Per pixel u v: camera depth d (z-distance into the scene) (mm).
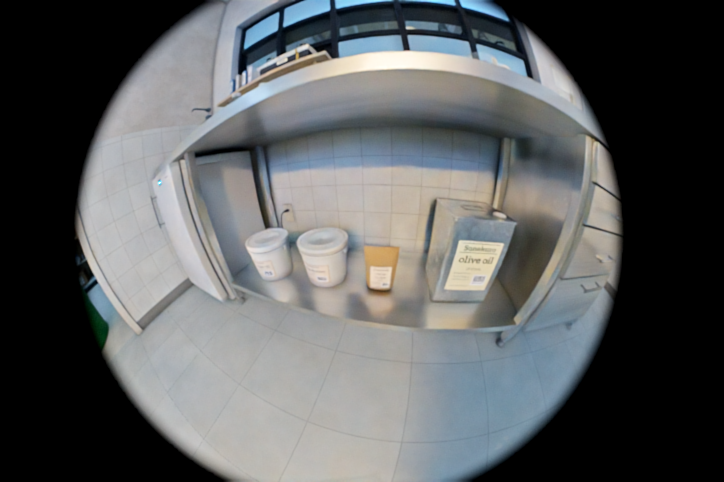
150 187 518
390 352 529
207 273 613
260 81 558
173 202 459
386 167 754
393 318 513
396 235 899
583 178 114
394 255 576
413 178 740
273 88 235
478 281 459
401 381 415
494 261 412
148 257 537
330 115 463
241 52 594
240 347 528
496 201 600
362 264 817
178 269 761
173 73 339
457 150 614
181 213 472
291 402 354
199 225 568
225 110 276
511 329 367
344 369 480
